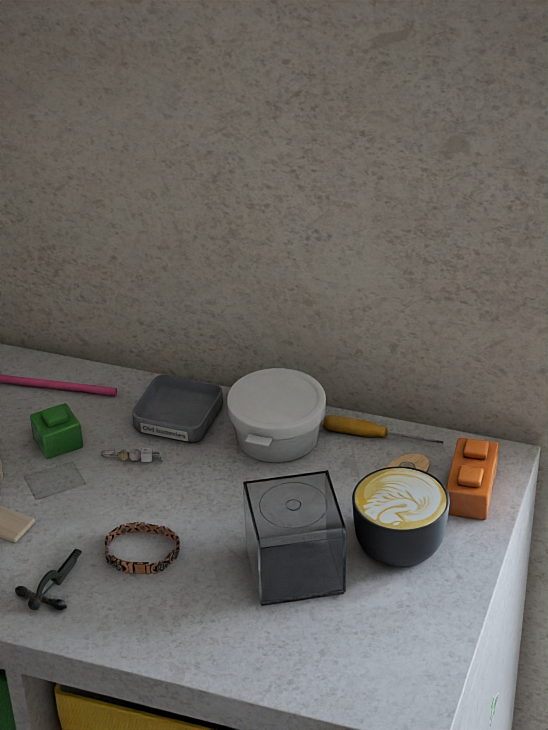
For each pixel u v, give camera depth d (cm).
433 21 129.9
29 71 146.6
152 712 166.2
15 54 145.9
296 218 146.3
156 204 150.8
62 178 152.8
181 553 139.0
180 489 146.0
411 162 138.6
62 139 150.0
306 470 147.8
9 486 147.0
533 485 149.8
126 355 163.9
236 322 156.2
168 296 157.2
